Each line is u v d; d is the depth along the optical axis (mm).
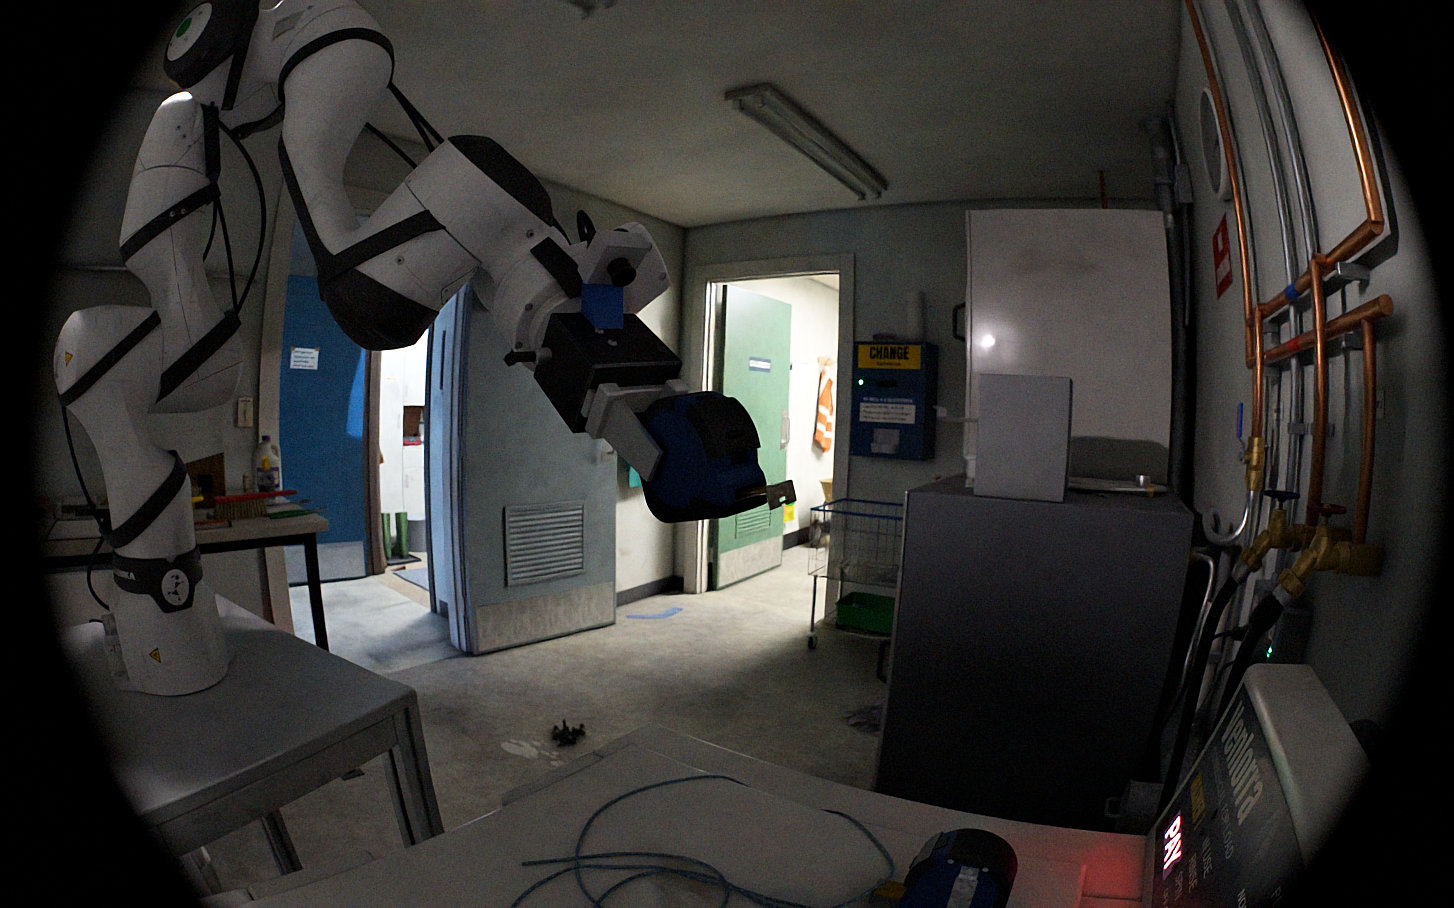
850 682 2877
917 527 1439
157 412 443
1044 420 1295
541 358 410
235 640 573
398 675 2521
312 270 4966
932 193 3201
